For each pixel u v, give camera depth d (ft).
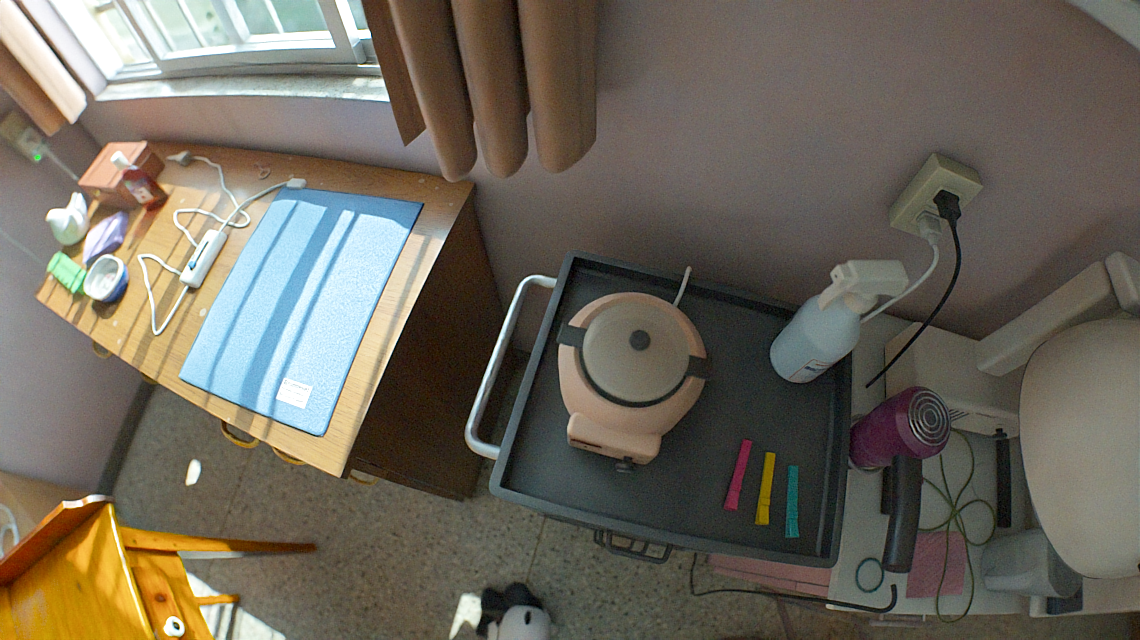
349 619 3.384
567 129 1.403
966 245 1.685
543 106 1.286
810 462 1.699
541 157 1.511
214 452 4.017
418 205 2.221
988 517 1.737
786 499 1.632
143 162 2.263
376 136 2.185
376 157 2.344
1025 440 1.056
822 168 1.652
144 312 1.918
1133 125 0.845
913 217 1.569
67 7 1.679
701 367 1.529
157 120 2.411
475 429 1.711
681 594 3.618
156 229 2.195
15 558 1.177
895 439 1.372
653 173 1.972
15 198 2.173
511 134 1.398
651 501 1.636
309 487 3.946
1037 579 1.451
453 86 1.257
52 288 1.981
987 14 0.876
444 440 2.940
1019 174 1.267
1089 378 0.882
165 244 2.137
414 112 1.565
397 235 2.123
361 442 1.741
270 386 1.728
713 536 1.572
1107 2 0.410
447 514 3.919
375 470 2.019
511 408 4.418
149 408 4.173
